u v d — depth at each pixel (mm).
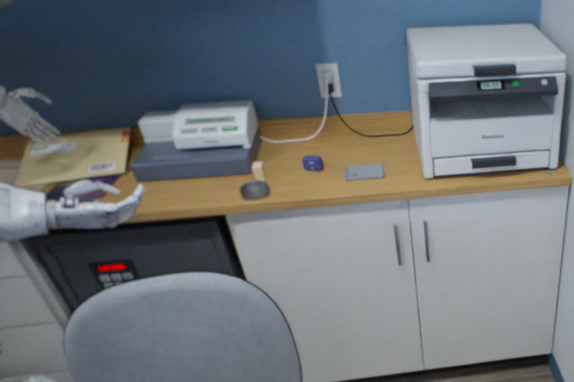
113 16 1686
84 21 1680
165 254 1701
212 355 1143
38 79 1750
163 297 1059
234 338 1143
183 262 1729
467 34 1755
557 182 1763
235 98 1894
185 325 1095
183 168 1708
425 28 1814
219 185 1701
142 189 1170
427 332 2074
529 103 1748
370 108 2001
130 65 1775
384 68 1926
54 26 1674
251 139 1804
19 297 1676
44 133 1681
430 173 1718
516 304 2072
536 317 2132
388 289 1917
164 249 1690
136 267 1709
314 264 1800
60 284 1694
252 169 1691
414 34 1750
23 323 1732
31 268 1645
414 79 1664
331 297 1893
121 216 1166
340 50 1864
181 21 1727
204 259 1736
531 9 1898
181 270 1745
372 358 2102
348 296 1904
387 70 1932
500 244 1890
